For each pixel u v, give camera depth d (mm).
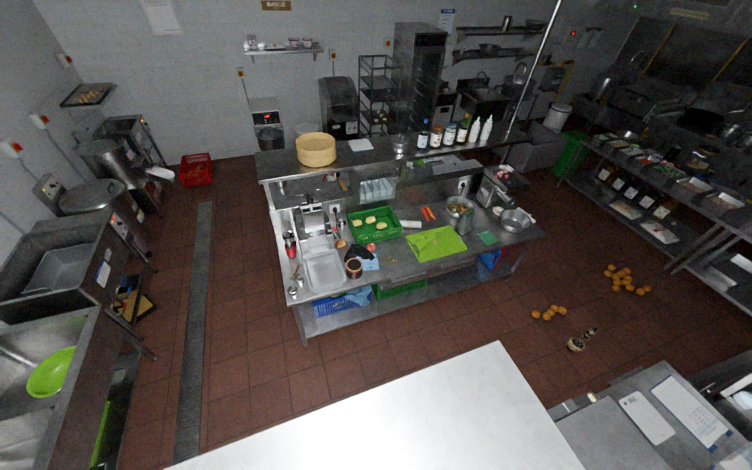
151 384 2295
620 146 3783
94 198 2623
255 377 2370
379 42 4295
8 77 2436
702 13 3913
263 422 2153
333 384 2362
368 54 4355
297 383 2354
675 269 3333
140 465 1946
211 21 3491
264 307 2822
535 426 543
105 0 3085
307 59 4120
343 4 3829
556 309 2900
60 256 2380
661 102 5024
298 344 2581
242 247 3351
